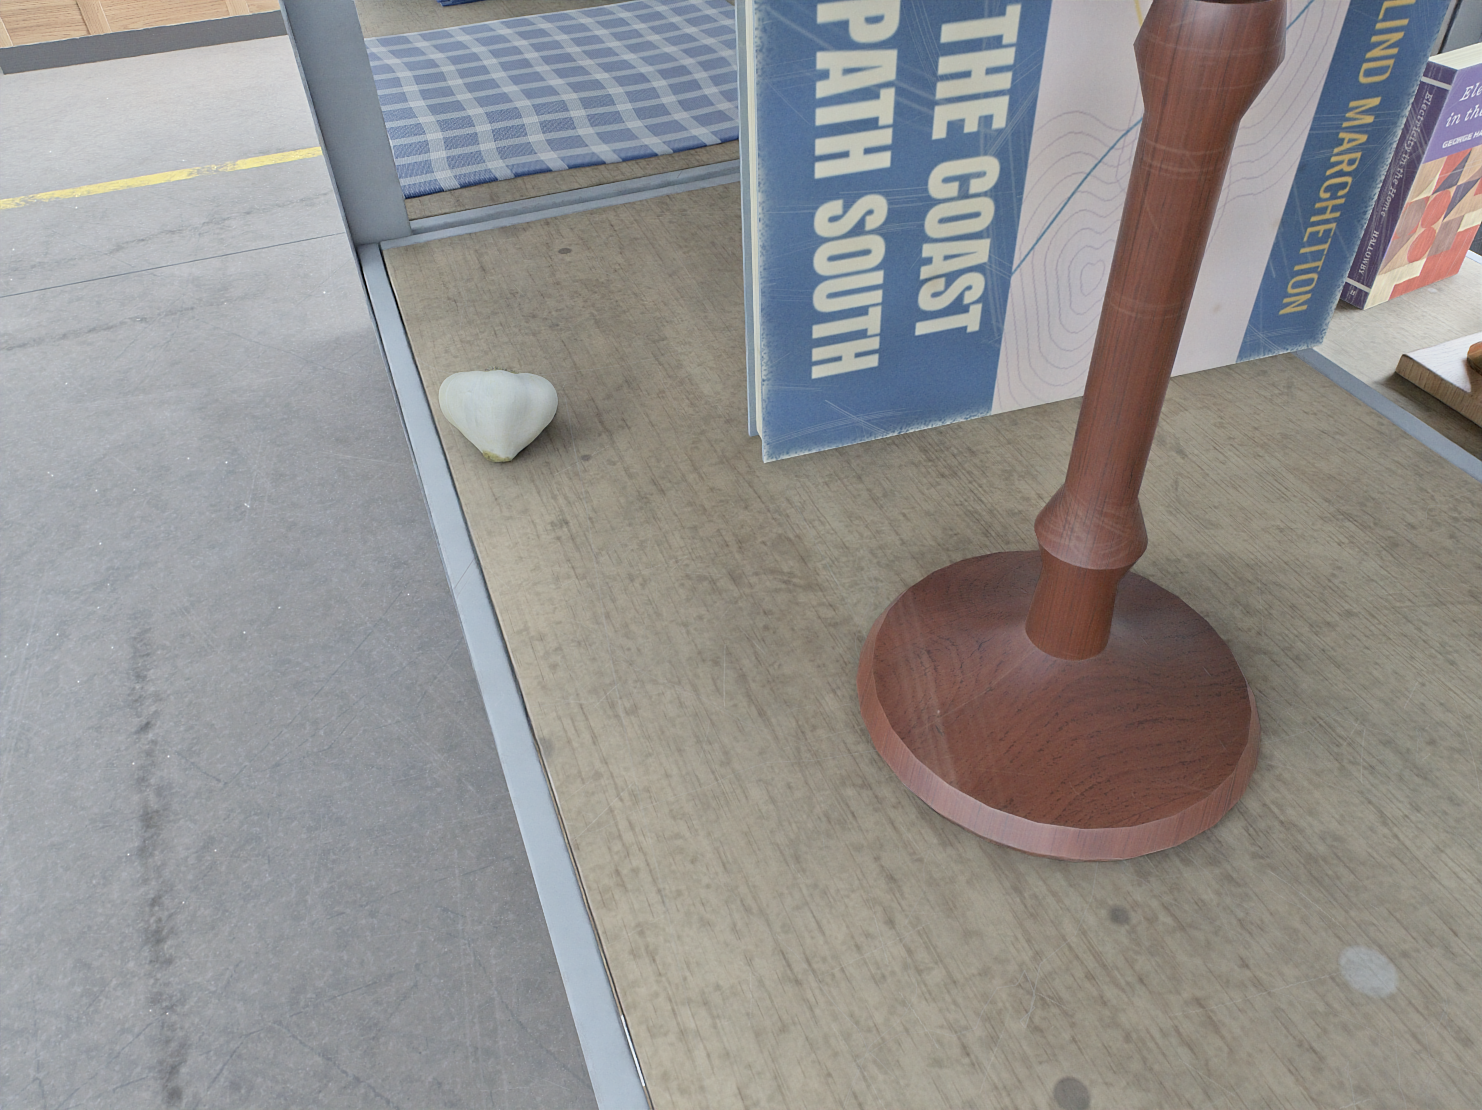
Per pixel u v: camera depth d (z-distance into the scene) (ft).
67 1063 4.242
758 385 1.514
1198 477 1.487
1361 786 1.112
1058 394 1.621
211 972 4.502
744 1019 0.954
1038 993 0.963
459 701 5.540
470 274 1.979
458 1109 4.071
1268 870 1.045
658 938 1.013
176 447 7.242
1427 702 1.189
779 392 1.468
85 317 8.568
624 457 1.560
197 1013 4.375
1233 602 1.310
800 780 1.139
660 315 1.851
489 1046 4.241
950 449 1.550
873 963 0.988
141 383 7.835
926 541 1.408
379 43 2.954
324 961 4.522
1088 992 0.963
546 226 2.114
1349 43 1.379
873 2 1.172
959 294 1.451
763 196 1.279
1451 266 2.840
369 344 8.136
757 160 1.249
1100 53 1.288
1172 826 1.041
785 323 1.401
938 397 1.556
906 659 1.184
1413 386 2.506
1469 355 2.463
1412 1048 0.918
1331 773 1.125
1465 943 0.985
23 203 10.193
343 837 4.964
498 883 4.766
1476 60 2.399
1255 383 1.648
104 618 6.064
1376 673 1.222
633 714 1.211
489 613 1.337
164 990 4.450
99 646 5.905
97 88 12.464
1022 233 1.419
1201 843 1.069
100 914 4.714
